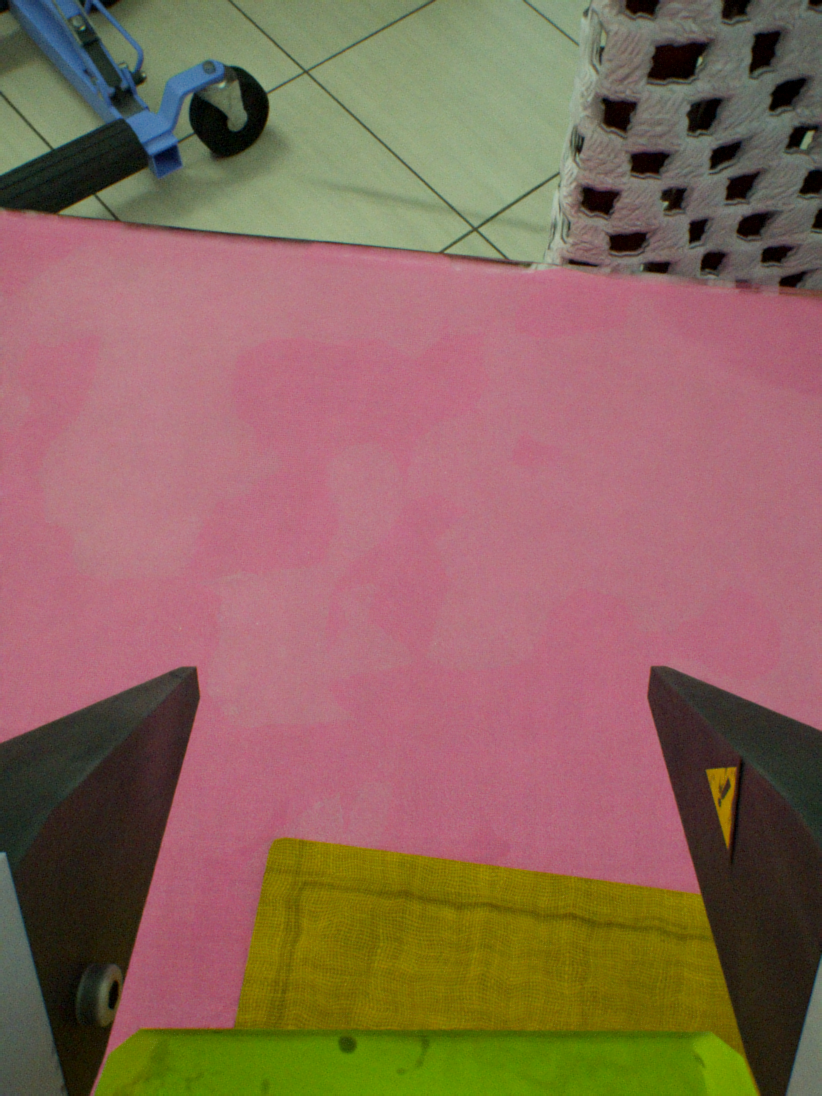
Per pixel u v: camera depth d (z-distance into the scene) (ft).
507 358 0.968
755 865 0.304
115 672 0.847
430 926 0.776
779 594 0.920
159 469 0.918
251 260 0.975
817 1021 0.258
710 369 0.978
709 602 0.912
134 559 0.888
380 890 0.785
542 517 0.929
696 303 0.994
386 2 4.867
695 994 0.770
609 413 0.961
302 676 0.858
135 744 0.350
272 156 4.398
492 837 0.813
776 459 0.960
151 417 0.931
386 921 0.776
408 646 0.876
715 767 0.342
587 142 1.127
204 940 0.765
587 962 0.774
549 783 0.835
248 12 4.765
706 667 0.888
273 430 0.935
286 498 0.918
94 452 0.918
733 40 1.005
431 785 0.827
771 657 0.897
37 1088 0.263
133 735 0.348
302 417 0.941
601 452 0.951
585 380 0.968
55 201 3.816
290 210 4.277
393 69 4.679
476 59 4.748
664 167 1.160
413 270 0.983
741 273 1.381
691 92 1.050
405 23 4.815
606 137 1.110
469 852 0.807
